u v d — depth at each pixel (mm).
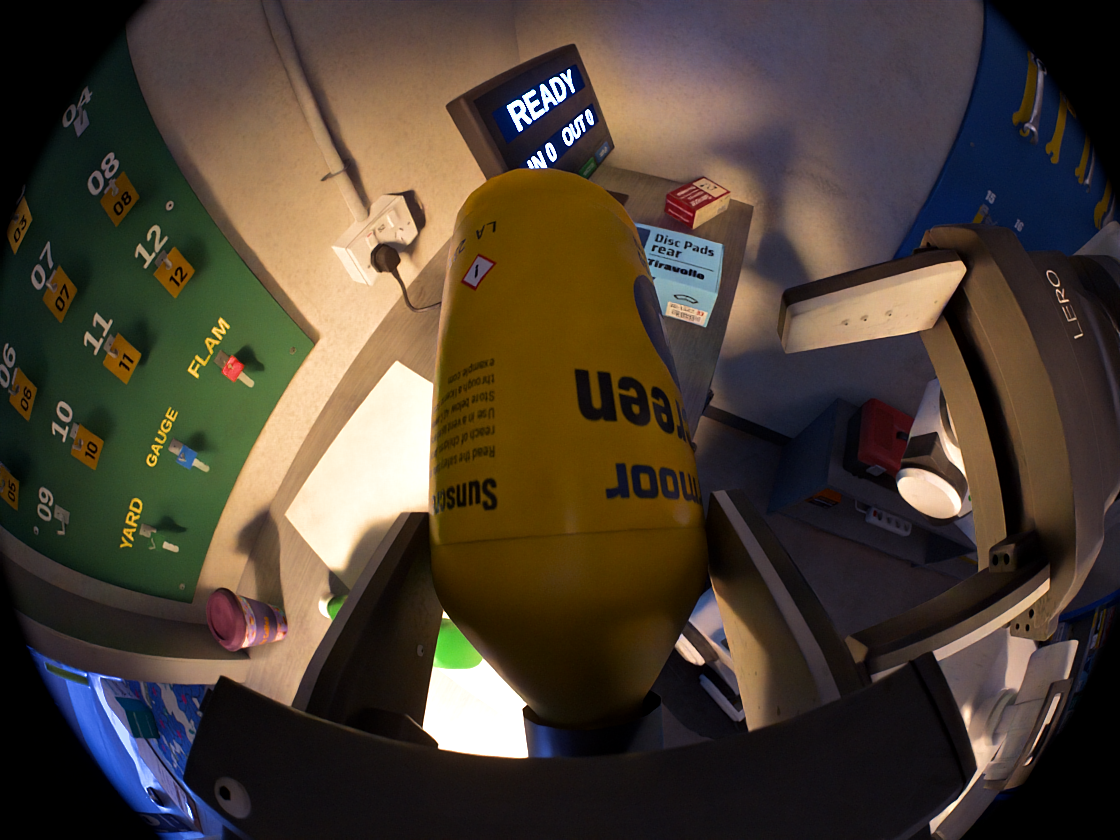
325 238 427
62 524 93
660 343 91
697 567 71
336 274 474
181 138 158
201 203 221
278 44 179
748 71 433
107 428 178
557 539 59
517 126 420
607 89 586
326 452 506
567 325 75
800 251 720
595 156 595
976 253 52
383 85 365
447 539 64
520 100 409
